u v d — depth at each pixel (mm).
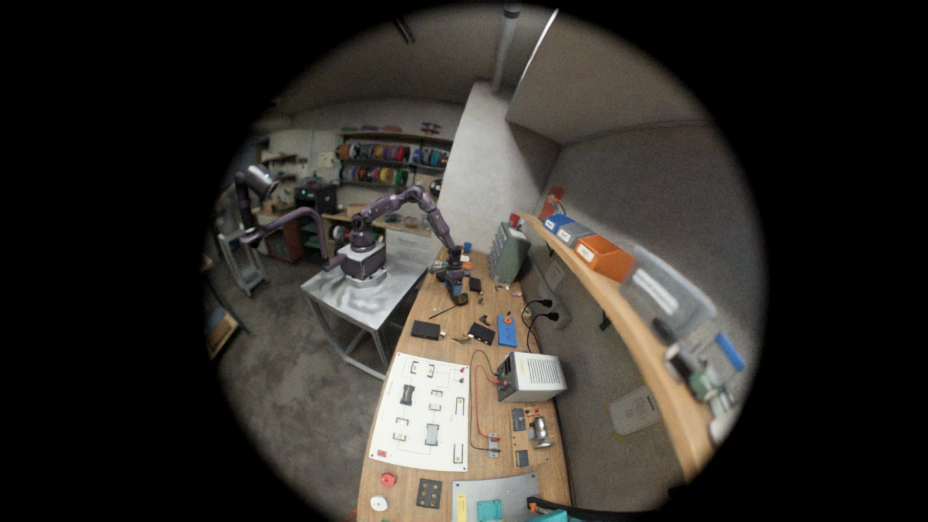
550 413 478
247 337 522
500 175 1059
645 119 227
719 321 116
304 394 633
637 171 346
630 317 193
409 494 175
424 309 722
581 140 655
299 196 1060
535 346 745
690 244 200
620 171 423
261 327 700
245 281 683
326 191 1244
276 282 1130
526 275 1146
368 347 1228
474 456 315
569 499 200
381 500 127
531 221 602
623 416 259
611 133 428
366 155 1146
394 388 400
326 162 1165
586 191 632
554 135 781
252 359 462
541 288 899
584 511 87
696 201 168
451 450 306
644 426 191
